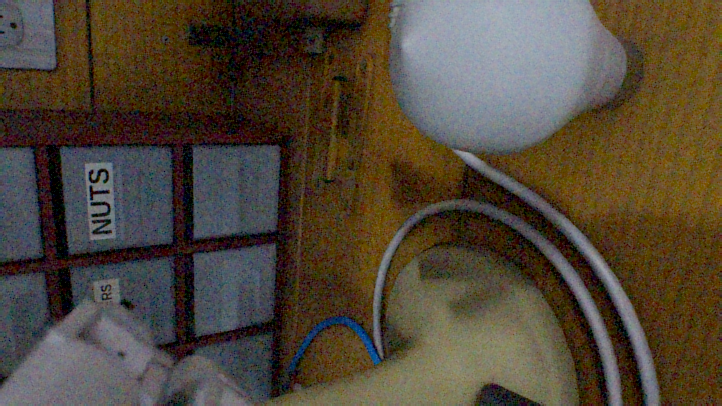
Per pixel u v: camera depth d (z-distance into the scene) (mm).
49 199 327
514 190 214
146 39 466
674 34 160
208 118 469
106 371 53
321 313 392
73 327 56
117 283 366
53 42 421
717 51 150
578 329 199
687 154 160
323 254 381
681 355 166
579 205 195
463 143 136
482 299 217
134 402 54
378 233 316
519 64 117
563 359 198
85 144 329
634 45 170
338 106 330
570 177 197
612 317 187
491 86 120
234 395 73
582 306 191
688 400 165
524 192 210
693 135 158
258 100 466
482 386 213
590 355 196
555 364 196
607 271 182
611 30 178
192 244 391
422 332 238
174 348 406
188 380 79
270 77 438
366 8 307
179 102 499
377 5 297
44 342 52
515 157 219
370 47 307
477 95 122
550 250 202
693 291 162
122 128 367
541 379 197
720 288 155
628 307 177
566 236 195
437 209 258
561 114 130
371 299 329
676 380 168
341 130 339
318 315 397
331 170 345
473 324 218
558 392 195
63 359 50
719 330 156
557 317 207
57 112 422
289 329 448
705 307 159
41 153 317
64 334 53
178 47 483
